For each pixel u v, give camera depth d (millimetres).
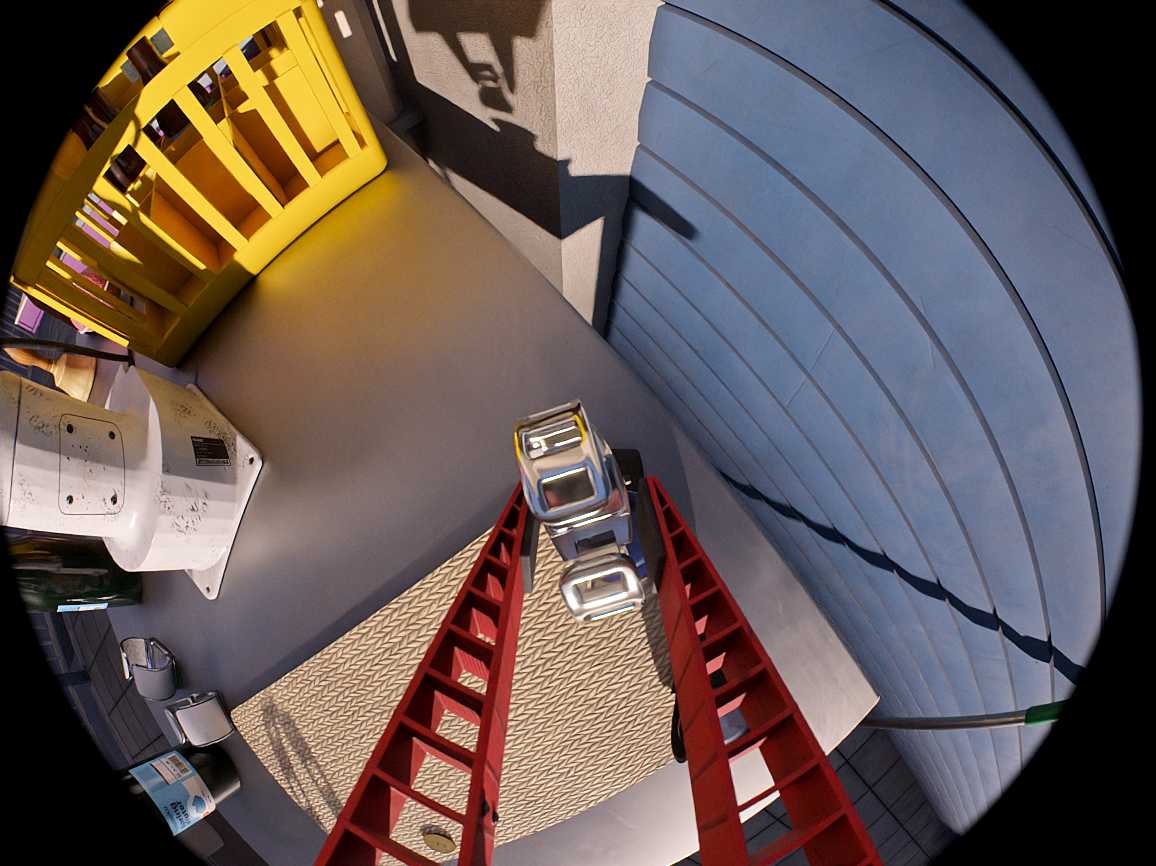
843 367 318
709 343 510
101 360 244
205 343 238
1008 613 198
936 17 52
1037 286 101
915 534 334
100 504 99
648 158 353
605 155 339
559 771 168
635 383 224
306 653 186
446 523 207
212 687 172
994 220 109
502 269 243
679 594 68
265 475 213
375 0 264
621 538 132
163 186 163
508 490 211
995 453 187
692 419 733
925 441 263
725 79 206
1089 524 91
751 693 53
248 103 174
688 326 526
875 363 279
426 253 247
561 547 133
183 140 184
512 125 317
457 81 319
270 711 170
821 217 238
